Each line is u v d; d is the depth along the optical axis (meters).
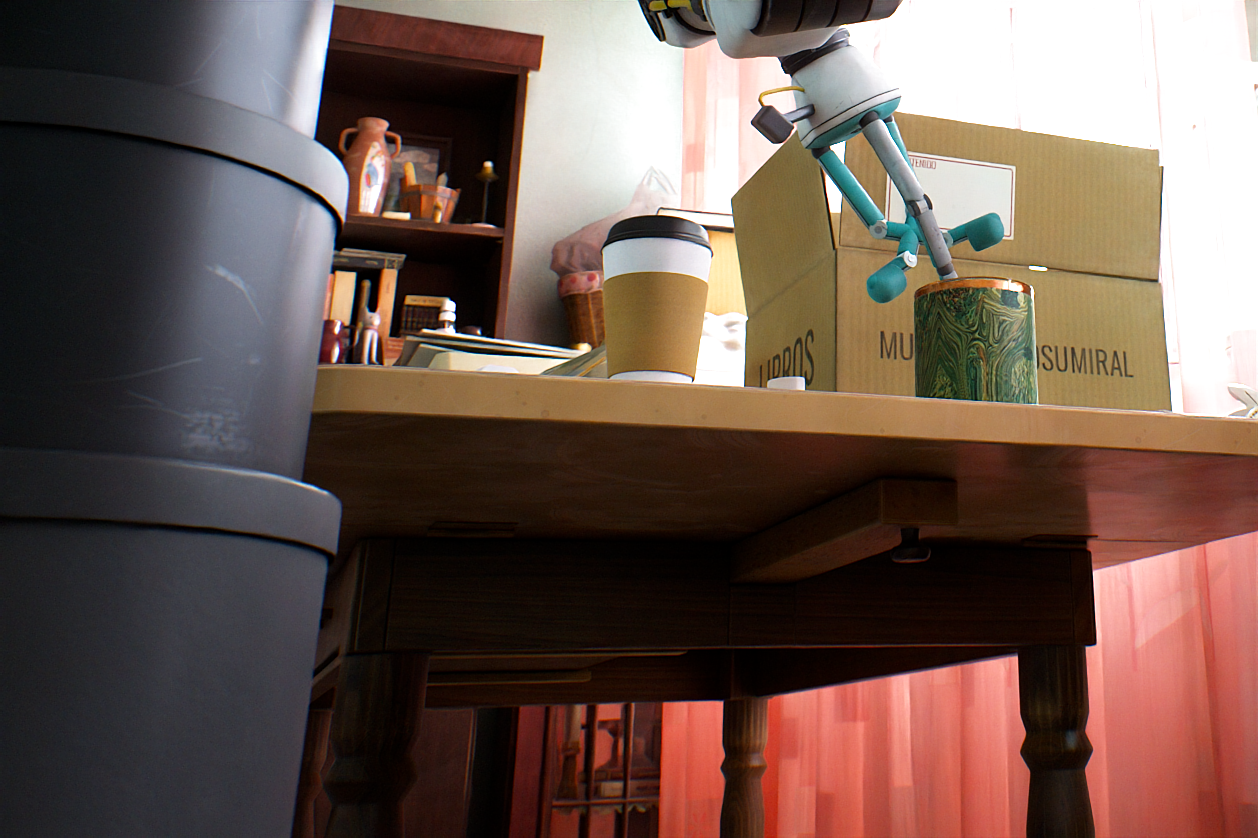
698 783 3.023
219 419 0.427
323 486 0.965
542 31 4.127
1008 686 1.862
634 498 1.056
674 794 3.161
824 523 1.088
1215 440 0.982
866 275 1.382
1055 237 1.480
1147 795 1.587
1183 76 1.687
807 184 1.435
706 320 2.078
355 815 1.112
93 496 0.386
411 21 3.672
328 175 0.483
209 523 0.404
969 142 1.463
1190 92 1.672
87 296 0.410
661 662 2.164
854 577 1.315
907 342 1.377
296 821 1.875
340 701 1.143
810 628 1.283
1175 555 1.675
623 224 0.930
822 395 0.882
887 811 2.247
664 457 0.919
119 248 0.419
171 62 0.453
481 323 3.750
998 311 1.012
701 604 1.253
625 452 0.899
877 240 1.399
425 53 3.683
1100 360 1.457
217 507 0.407
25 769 0.361
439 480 0.961
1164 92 1.722
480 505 1.058
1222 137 1.627
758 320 1.550
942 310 1.014
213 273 0.435
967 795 1.868
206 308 0.431
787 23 0.818
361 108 3.831
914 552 1.003
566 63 4.122
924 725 2.072
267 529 0.421
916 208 1.131
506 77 3.776
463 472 0.939
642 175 4.096
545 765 3.264
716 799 3.009
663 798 3.171
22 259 0.407
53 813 0.362
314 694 1.623
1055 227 1.482
